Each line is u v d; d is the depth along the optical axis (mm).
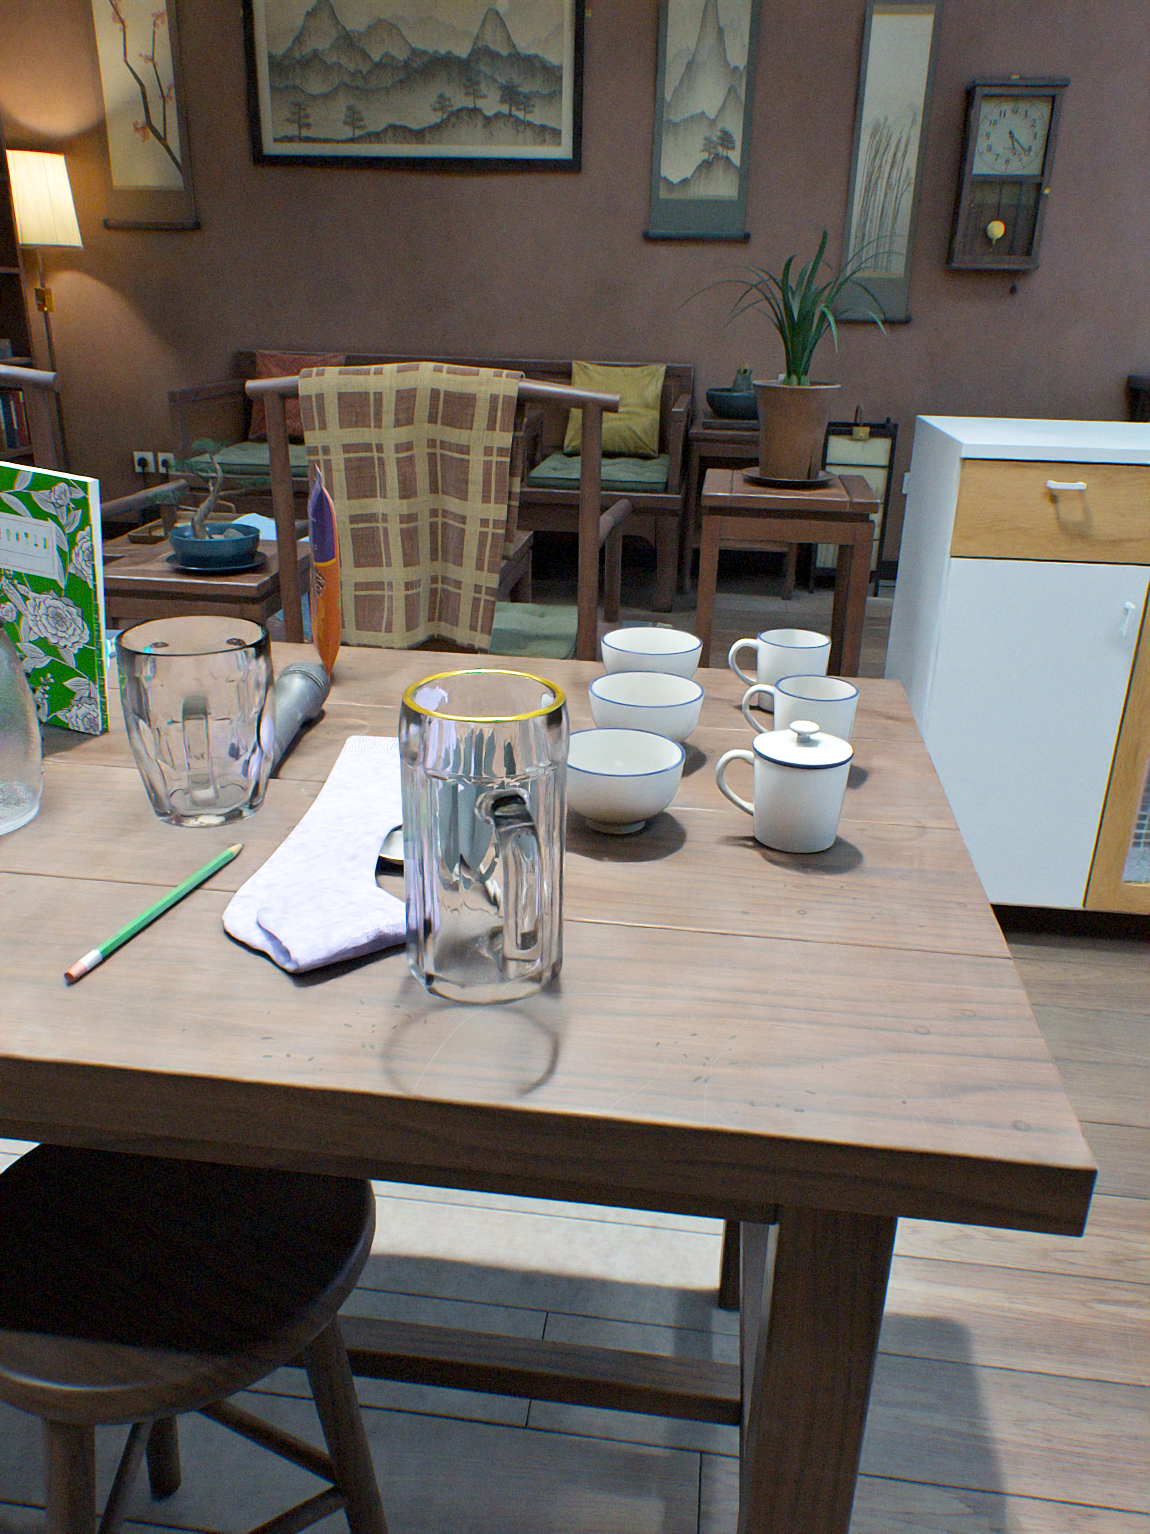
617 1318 1360
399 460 2022
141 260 4877
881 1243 616
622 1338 1334
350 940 660
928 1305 1388
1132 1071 1821
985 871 2099
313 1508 966
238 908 711
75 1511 831
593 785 798
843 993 650
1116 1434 1237
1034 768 2020
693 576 4929
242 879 757
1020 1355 1326
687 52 4343
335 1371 927
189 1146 677
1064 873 2085
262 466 4362
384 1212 1506
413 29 4433
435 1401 1253
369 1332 1118
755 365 4715
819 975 667
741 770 951
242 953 674
